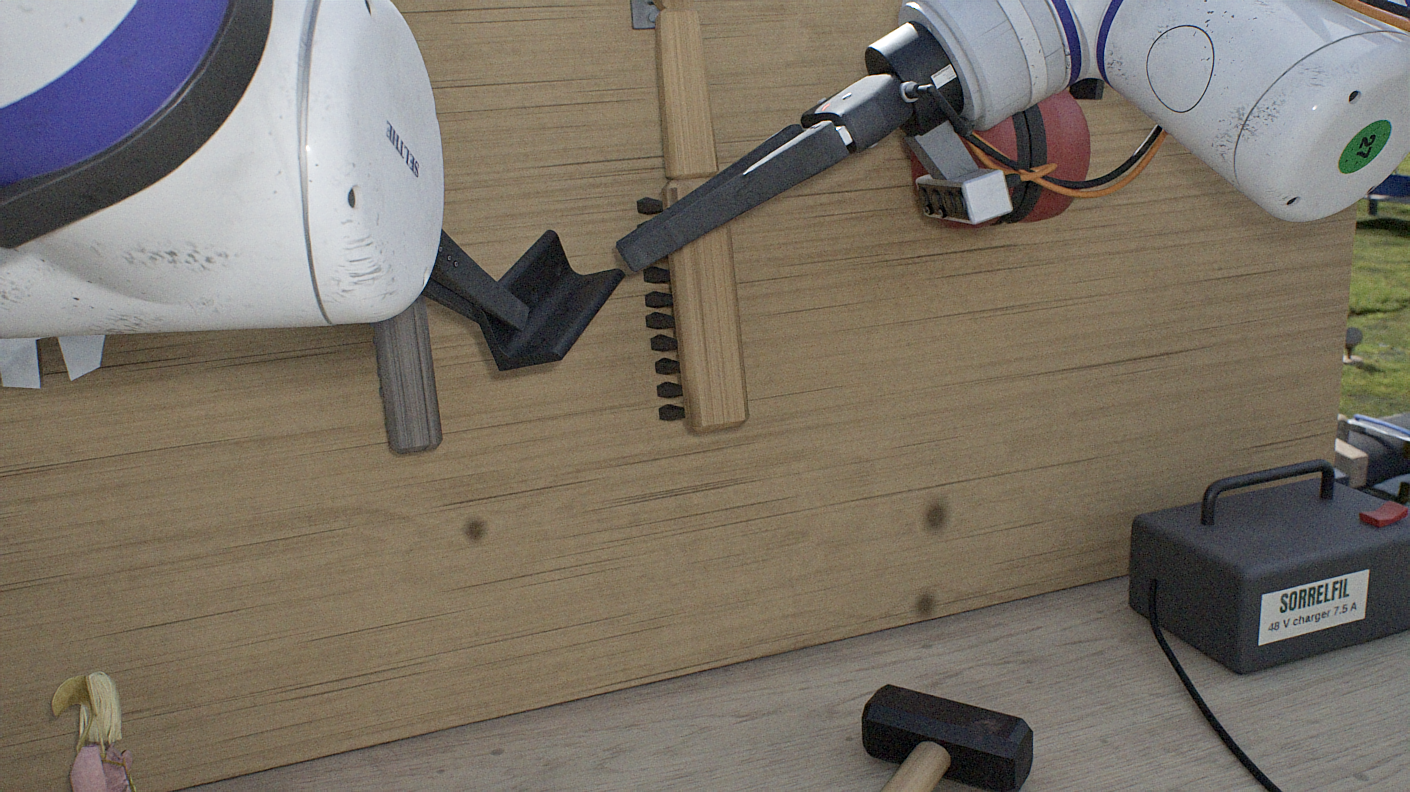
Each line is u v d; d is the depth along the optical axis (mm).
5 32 219
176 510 765
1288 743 790
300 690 820
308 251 312
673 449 872
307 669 819
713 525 898
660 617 901
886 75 665
